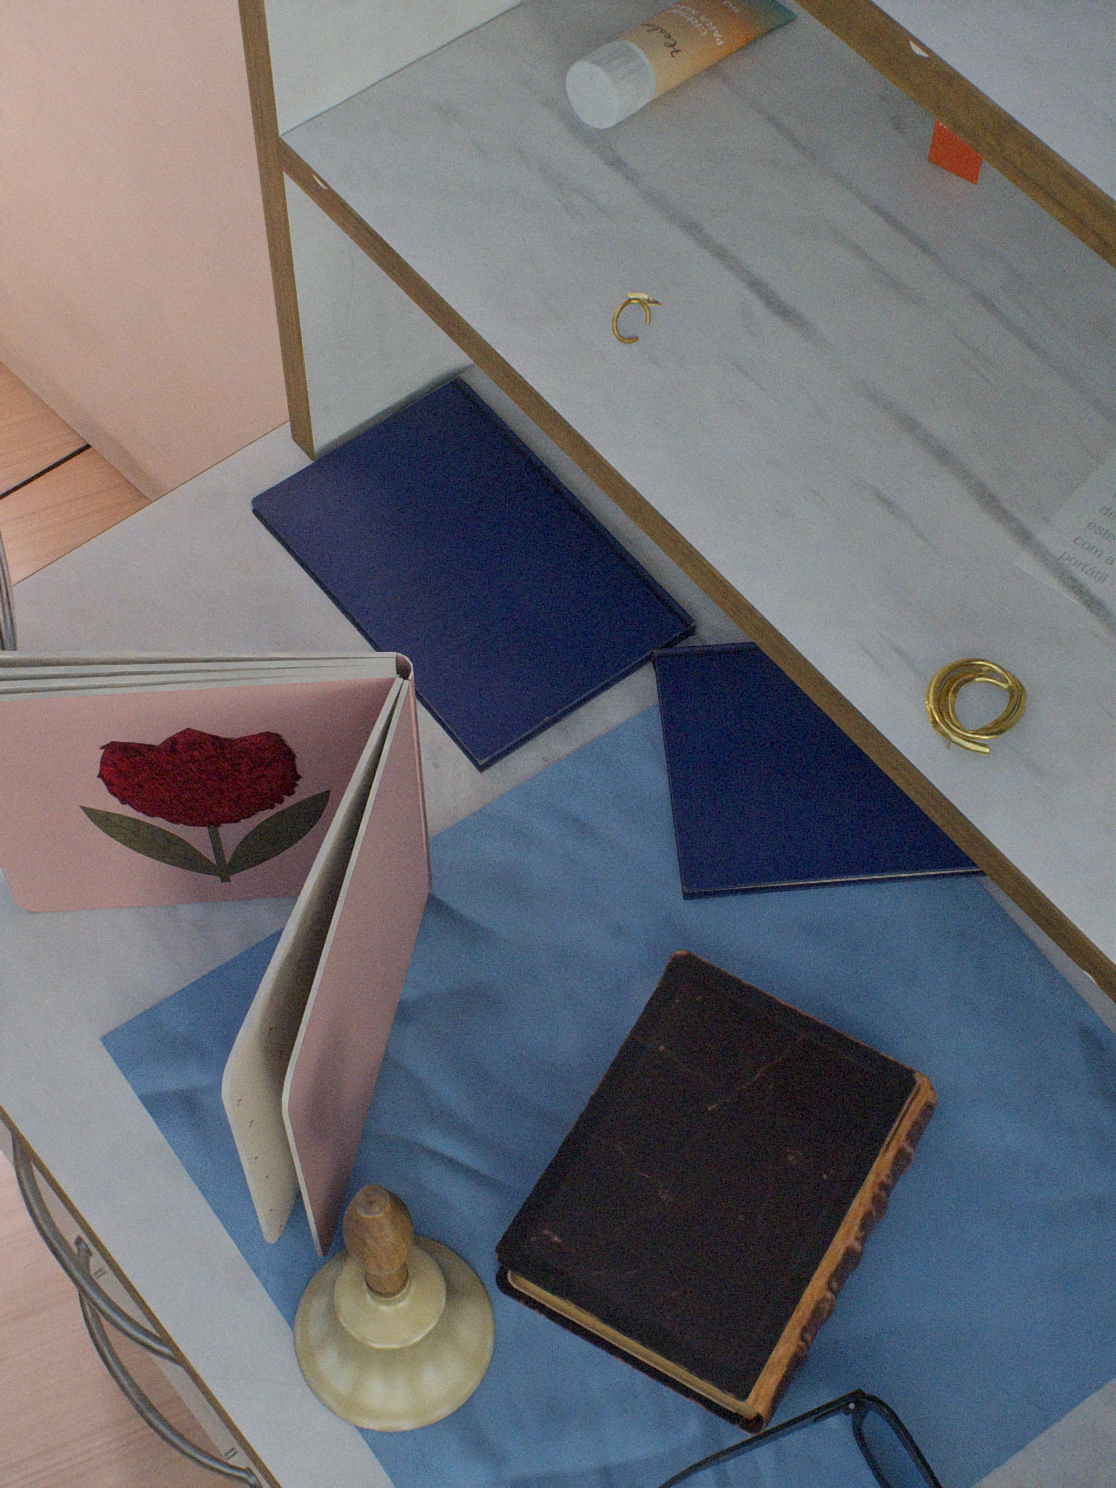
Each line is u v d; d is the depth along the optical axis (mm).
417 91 1048
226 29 1447
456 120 1040
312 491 1207
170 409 1924
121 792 1005
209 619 1181
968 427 960
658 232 1009
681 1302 970
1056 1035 1075
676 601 1191
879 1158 1003
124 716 960
